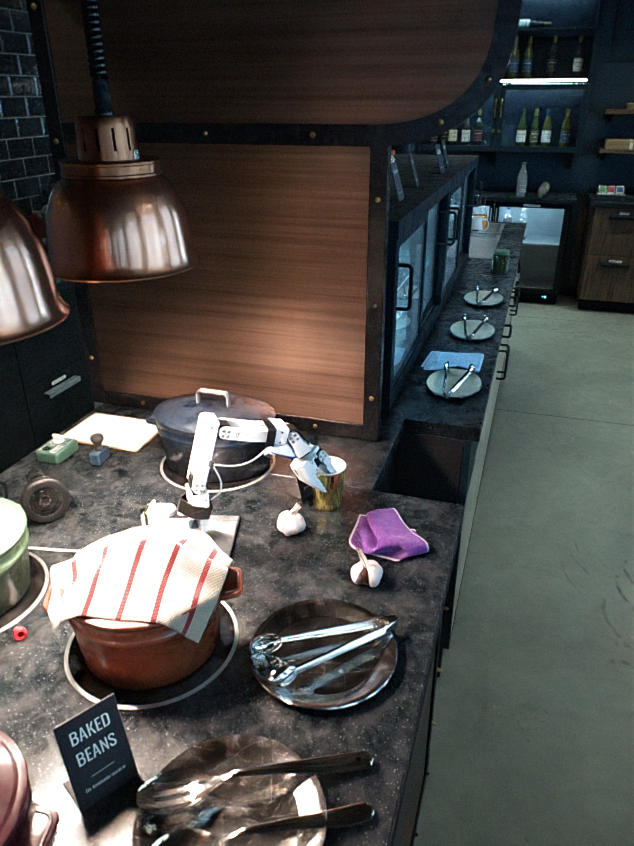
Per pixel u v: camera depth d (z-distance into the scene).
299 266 1.561
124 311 1.759
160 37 1.439
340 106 1.388
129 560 0.979
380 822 0.809
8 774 0.706
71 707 0.962
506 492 3.155
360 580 1.184
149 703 0.966
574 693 2.099
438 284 2.607
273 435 1.246
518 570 2.640
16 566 1.127
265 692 0.985
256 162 1.490
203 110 1.477
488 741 1.946
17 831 0.674
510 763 1.882
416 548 1.263
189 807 0.805
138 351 1.799
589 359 4.718
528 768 1.868
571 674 2.168
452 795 1.797
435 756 1.902
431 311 2.552
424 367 2.143
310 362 1.658
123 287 1.730
